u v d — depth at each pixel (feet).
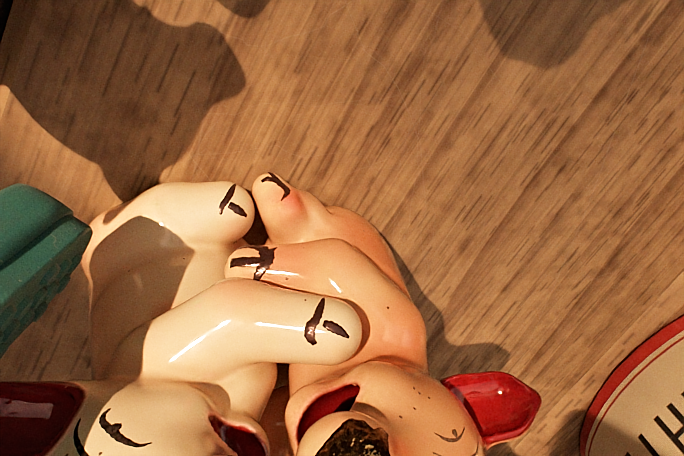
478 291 0.444
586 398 0.552
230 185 0.326
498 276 0.440
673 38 0.361
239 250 0.294
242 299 0.246
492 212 0.405
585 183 0.409
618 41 0.355
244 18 0.302
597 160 0.400
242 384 0.250
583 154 0.395
